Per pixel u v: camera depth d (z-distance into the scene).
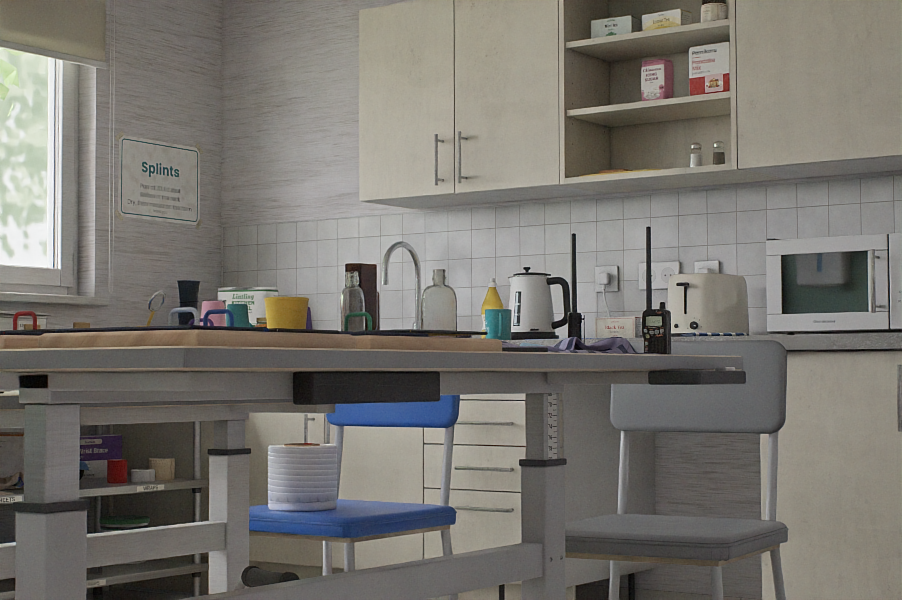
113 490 4.941
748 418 3.356
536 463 2.878
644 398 3.480
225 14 6.205
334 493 3.629
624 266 5.115
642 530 3.115
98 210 5.663
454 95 5.152
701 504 4.938
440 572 2.607
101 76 5.694
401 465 4.896
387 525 3.504
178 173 5.994
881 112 4.310
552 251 5.277
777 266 4.341
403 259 5.639
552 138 4.923
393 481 4.911
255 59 6.104
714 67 4.734
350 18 5.834
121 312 5.739
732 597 4.855
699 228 4.964
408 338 2.127
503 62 5.040
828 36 4.407
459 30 5.145
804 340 4.099
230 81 6.177
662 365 2.560
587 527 3.178
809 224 4.752
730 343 3.406
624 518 3.374
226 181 6.170
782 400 3.331
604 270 5.147
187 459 5.431
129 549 3.103
